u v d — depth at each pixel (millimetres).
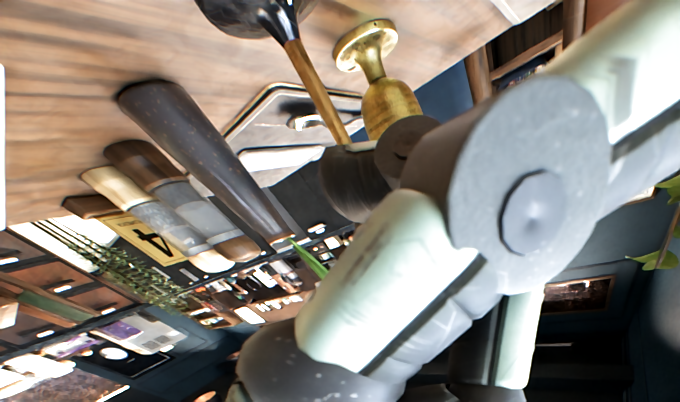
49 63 144
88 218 313
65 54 142
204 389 6004
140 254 3315
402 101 239
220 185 229
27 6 116
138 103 183
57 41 134
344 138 180
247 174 237
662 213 1786
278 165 406
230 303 4323
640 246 2013
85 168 249
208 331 6132
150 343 2474
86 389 4716
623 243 2028
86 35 137
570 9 296
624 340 2752
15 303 769
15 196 251
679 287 1411
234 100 233
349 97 294
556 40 1159
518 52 1344
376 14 196
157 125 193
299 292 3808
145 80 177
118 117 201
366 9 188
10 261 1679
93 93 172
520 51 1339
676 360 1281
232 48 178
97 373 4798
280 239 277
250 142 311
